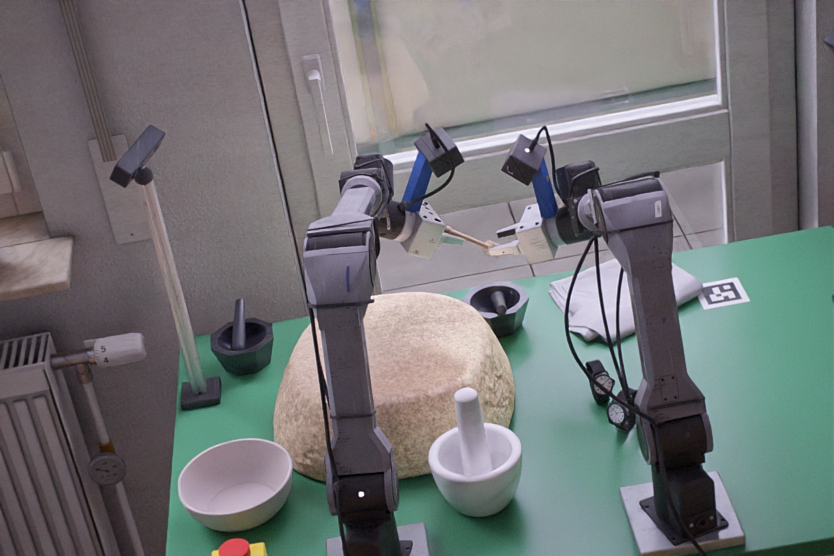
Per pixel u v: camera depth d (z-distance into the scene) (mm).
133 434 2782
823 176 2679
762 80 2664
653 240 1886
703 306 2429
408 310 2320
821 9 2523
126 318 2661
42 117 2462
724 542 1958
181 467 2271
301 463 2197
